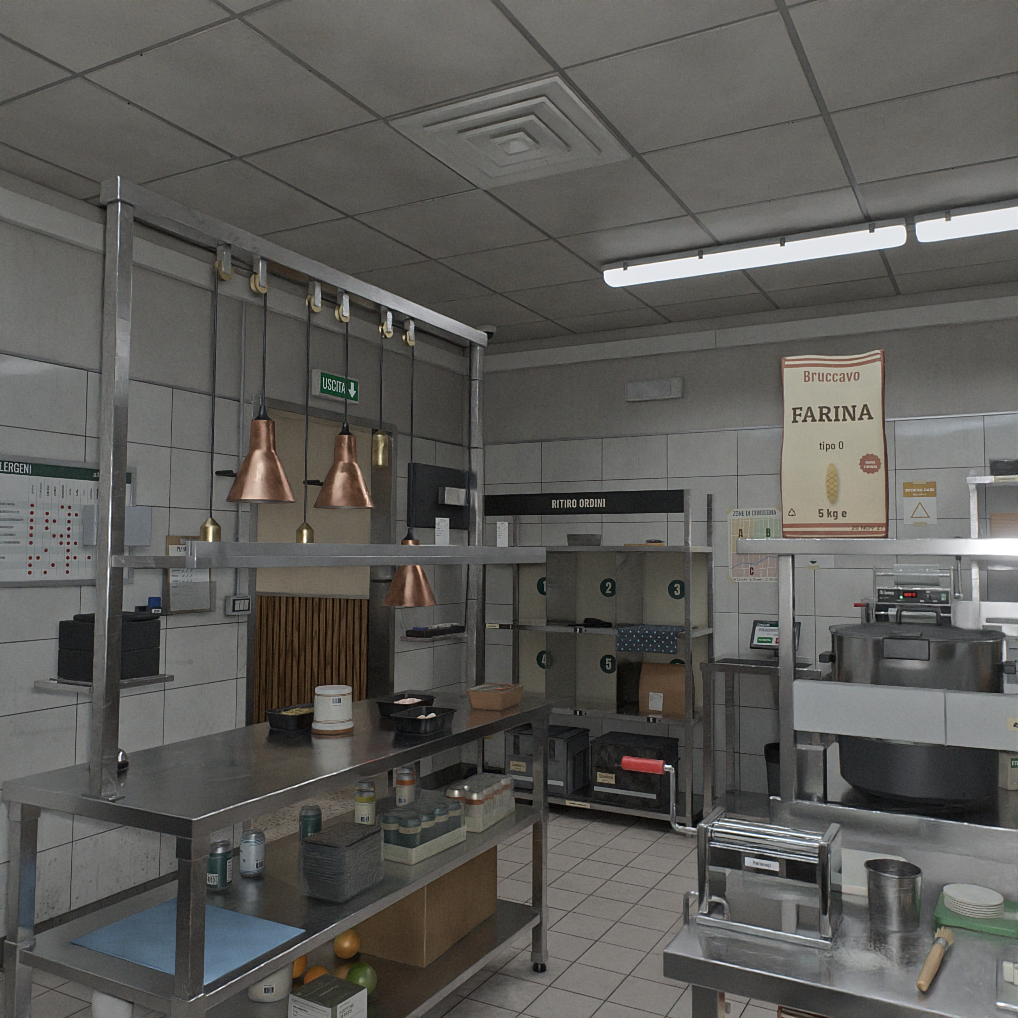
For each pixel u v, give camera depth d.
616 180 3.235
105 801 1.895
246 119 2.796
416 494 3.087
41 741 3.256
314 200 3.436
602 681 5.283
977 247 3.922
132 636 2.049
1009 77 2.529
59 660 2.068
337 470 2.630
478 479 3.316
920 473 4.551
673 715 4.736
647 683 4.853
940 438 4.517
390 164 3.113
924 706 1.757
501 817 3.010
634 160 3.070
